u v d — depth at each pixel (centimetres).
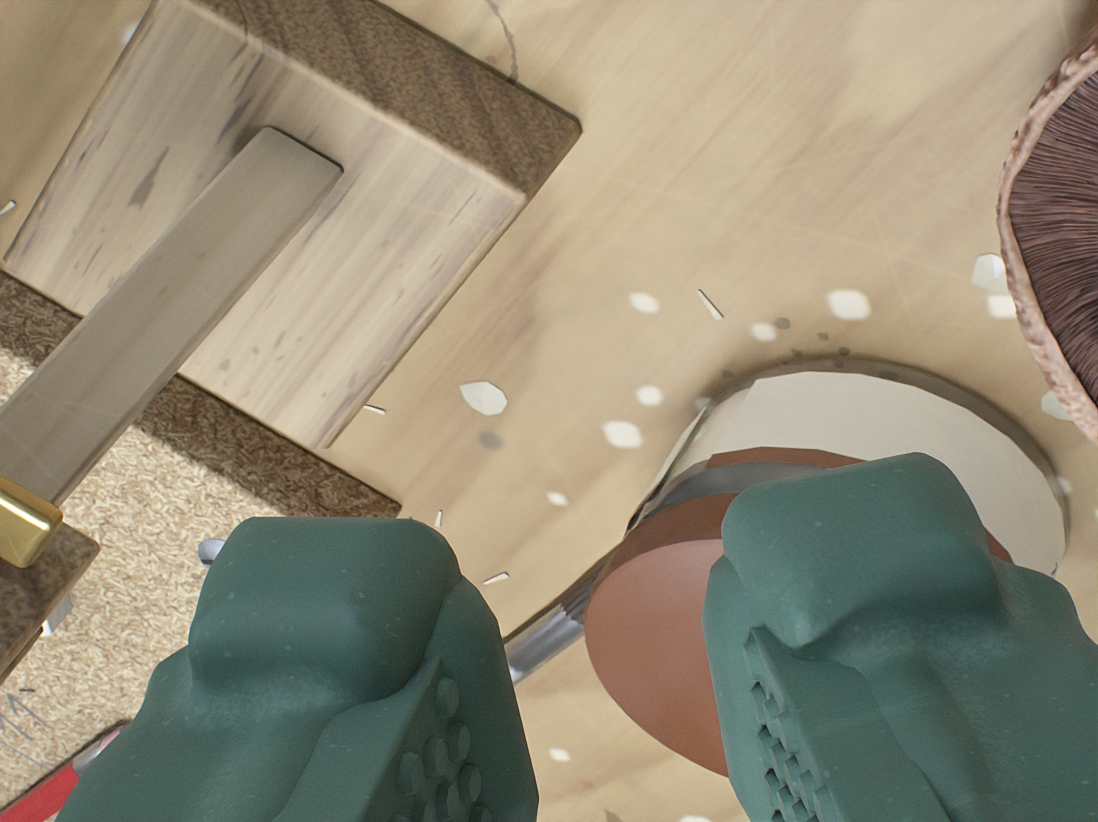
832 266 42.2
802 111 40.3
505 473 48.1
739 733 18.2
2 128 46.5
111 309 37.3
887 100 39.7
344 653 17.2
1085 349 38.4
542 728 52.7
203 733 17.5
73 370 36.4
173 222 43.2
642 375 45.2
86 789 17.2
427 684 17.5
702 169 41.8
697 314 43.9
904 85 39.4
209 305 38.1
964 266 41.3
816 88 40.0
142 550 50.3
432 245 41.6
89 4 43.8
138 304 37.6
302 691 17.4
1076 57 34.7
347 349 43.8
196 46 40.4
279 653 17.3
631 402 45.8
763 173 41.4
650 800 53.1
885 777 16.0
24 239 44.7
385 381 47.5
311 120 40.7
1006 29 38.1
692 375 44.9
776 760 17.4
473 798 18.1
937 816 15.6
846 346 43.2
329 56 40.4
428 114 40.5
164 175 42.5
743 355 44.1
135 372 36.8
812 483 17.6
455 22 41.5
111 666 53.3
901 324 42.5
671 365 44.9
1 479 31.5
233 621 17.4
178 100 41.3
